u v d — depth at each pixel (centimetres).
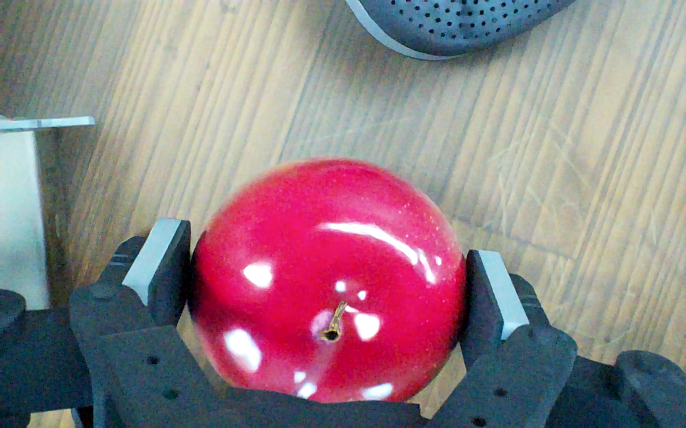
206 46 20.9
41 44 20.2
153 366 11.7
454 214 22.7
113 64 20.5
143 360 11.8
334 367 16.8
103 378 12.1
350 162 17.9
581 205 23.4
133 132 20.8
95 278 21.0
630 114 23.4
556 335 14.8
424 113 22.2
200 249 17.3
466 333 18.3
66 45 20.3
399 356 16.9
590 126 23.2
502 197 22.9
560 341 14.9
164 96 20.9
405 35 19.6
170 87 20.9
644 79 23.4
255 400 12.4
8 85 20.1
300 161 17.9
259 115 21.4
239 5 21.0
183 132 21.0
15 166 17.5
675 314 24.4
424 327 16.9
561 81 22.9
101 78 20.5
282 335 16.4
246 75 21.2
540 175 23.1
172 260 16.7
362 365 16.8
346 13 21.5
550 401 13.2
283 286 16.2
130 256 17.2
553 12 20.1
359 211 16.6
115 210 20.9
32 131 17.6
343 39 21.6
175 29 20.7
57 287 18.5
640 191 23.7
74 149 20.6
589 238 23.6
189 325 21.6
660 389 13.7
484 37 19.6
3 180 17.5
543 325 15.4
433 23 19.1
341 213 16.5
